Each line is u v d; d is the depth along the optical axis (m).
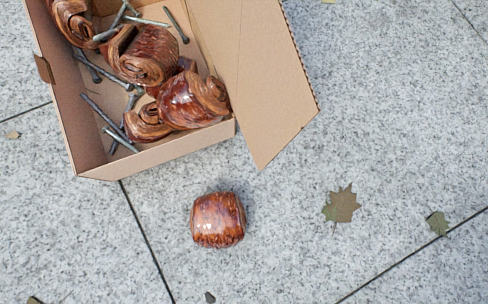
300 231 0.409
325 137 0.446
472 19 0.514
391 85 0.474
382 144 0.448
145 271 0.385
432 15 0.512
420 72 0.483
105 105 0.437
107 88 0.444
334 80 0.471
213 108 0.296
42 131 0.424
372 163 0.440
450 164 0.446
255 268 0.393
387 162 0.441
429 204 0.429
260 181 0.423
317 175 0.430
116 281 0.381
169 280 0.384
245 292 0.385
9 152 0.414
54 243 0.388
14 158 0.413
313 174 0.430
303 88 0.112
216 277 0.388
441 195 0.433
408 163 0.443
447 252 0.414
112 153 0.411
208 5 0.243
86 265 0.383
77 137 0.349
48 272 0.379
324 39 0.489
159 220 0.402
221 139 0.421
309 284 0.392
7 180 0.405
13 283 0.375
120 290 0.378
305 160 0.435
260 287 0.388
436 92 0.476
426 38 0.500
